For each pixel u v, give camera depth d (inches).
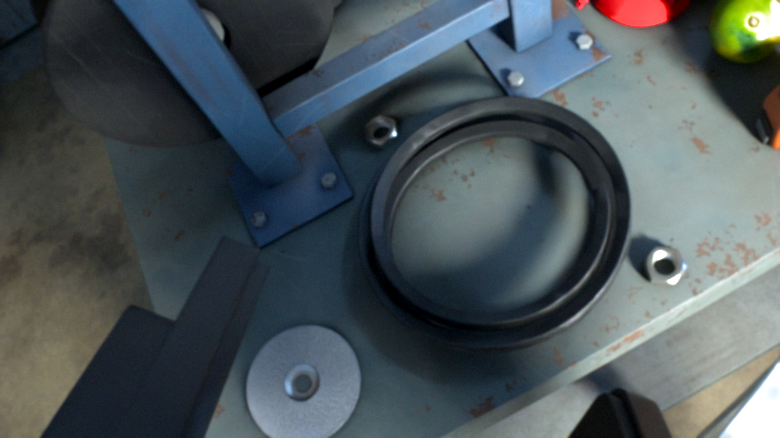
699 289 21.20
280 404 22.75
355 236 24.89
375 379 22.52
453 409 21.52
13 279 71.27
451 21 23.65
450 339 21.05
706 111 23.62
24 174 77.23
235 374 23.77
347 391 22.40
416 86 26.99
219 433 23.01
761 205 21.79
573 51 25.71
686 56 24.70
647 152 23.52
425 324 21.58
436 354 22.39
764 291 45.69
